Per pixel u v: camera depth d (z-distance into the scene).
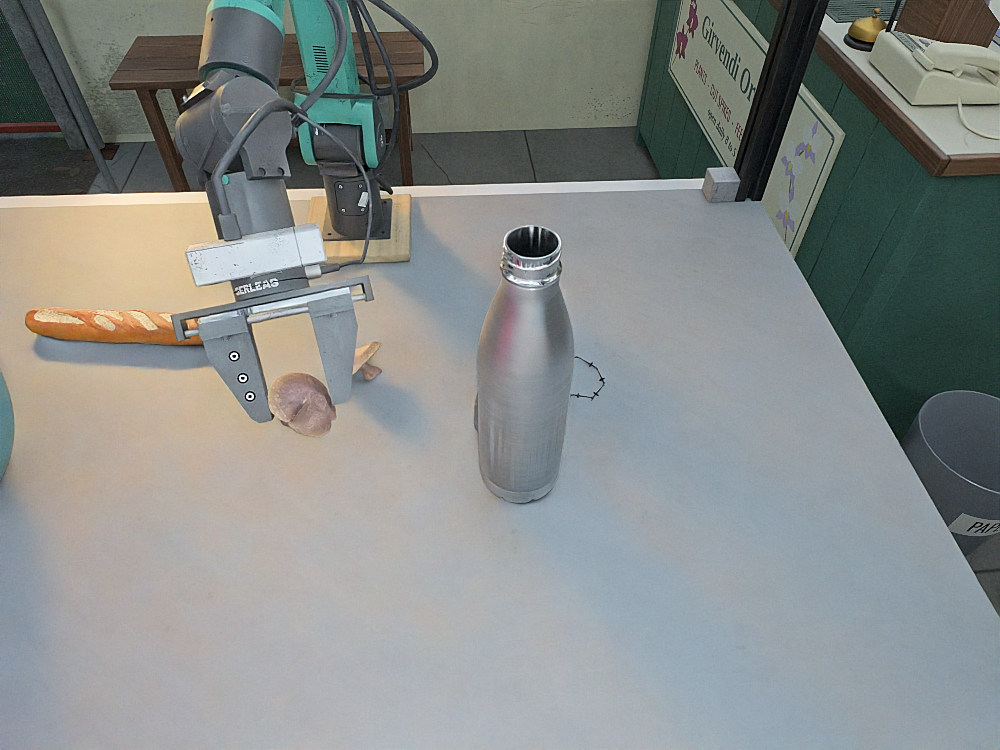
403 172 2.543
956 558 0.631
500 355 0.512
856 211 1.382
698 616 0.589
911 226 1.231
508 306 0.491
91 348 0.787
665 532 0.643
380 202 0.911
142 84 2.210
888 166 1.276
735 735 0.527
